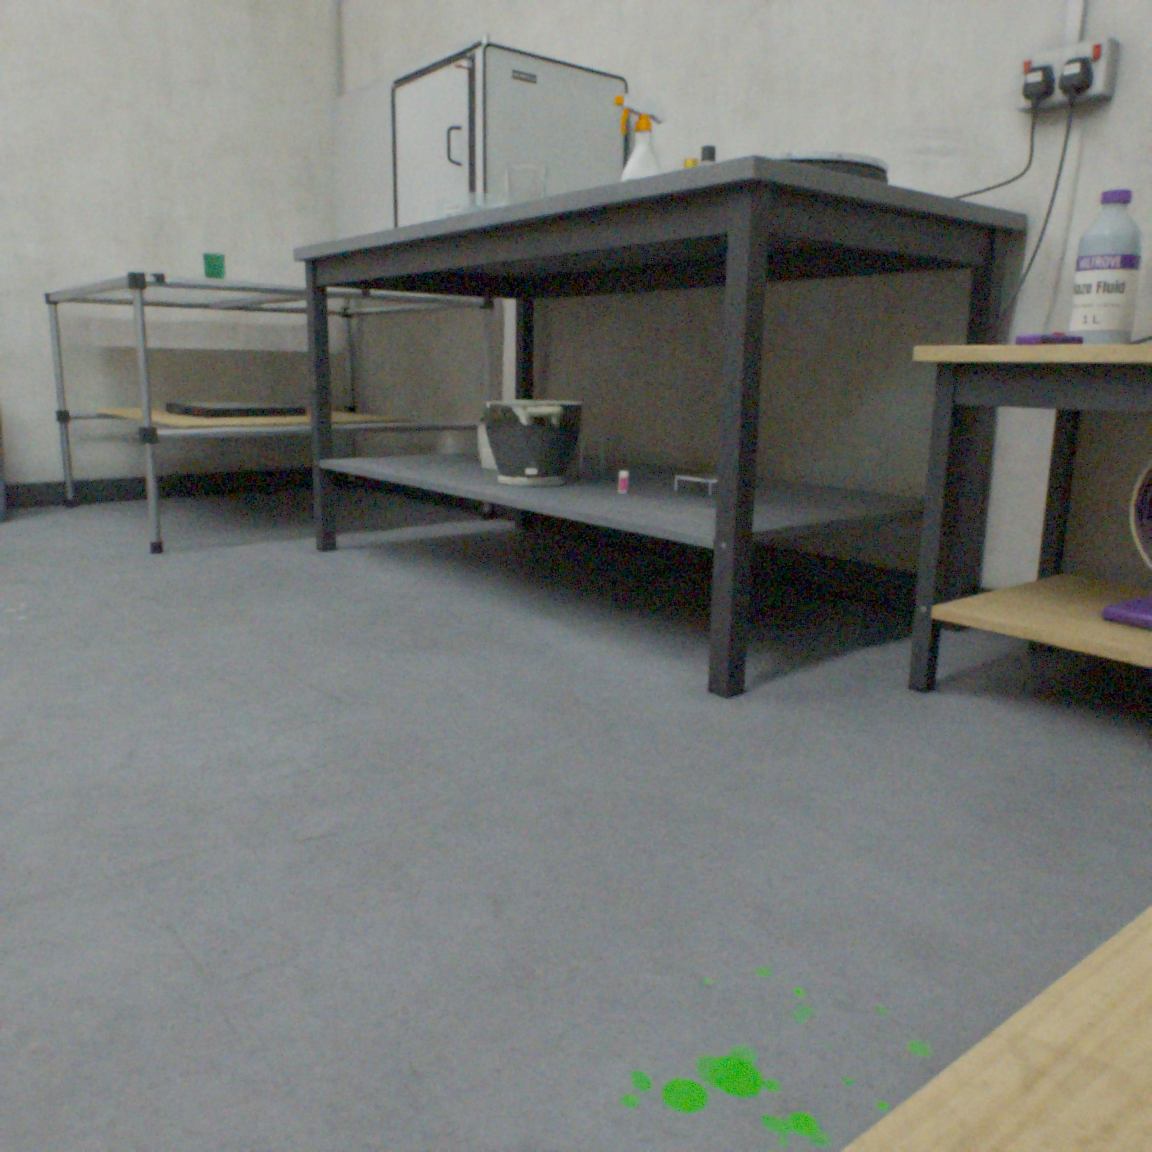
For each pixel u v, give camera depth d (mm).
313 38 3541
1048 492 1688
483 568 2363
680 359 2437
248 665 1581
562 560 2475
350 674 1543
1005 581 1840
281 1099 652
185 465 3514
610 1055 698
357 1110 643
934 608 1457
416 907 884
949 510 1447
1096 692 1512
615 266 2429
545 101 2265
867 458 2046
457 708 1398
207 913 870
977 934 856
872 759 1238
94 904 881
